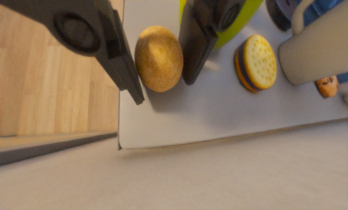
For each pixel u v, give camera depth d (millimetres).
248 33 120
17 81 595
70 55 695
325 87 141
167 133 80
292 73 118
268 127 108
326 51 87
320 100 147
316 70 99
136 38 84
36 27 658
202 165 56
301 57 105
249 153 66
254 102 107
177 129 83
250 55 90
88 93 697
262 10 135
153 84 56
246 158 59
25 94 599
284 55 121
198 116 88
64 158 80
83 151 104
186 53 60
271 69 98
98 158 78
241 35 116
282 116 117
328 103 153
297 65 111
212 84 96
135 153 90
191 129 85
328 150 54
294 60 112
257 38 96
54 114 628
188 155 76
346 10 74
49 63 655
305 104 133
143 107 78
